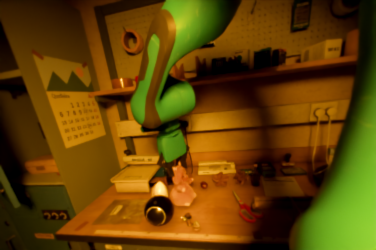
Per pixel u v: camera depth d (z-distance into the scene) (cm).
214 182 87.2
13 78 79.6
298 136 97.2
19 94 99.0
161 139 57.4
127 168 99.1
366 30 11.3
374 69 10.7
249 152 101.5
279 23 79.2
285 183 78.6
